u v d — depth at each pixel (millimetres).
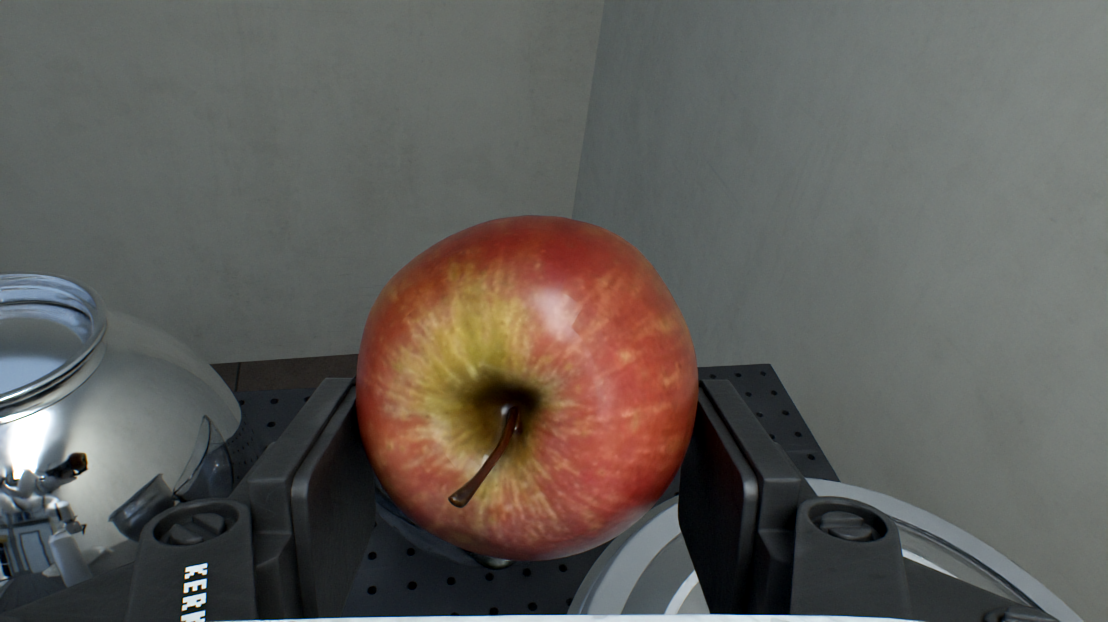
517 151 1446
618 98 1250
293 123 1303
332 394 120
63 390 348
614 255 111
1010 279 508
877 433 654
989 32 511
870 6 627
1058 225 470
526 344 101
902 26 592
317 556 100
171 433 382
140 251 1400
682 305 1047
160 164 1297
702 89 942
